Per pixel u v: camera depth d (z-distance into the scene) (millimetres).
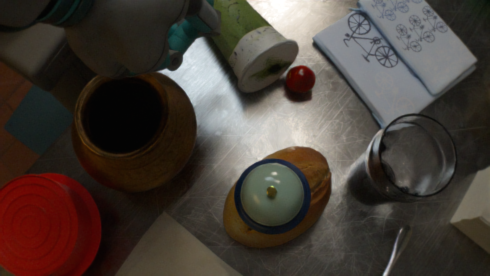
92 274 497
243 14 521
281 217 420
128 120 544
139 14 288
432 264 515
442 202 539
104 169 442
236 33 513
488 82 593
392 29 591
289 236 468
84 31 293
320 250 517
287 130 559
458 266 515
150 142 418
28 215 419
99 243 463
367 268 512
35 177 432
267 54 494
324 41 585
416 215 533
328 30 594
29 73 567
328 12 612
